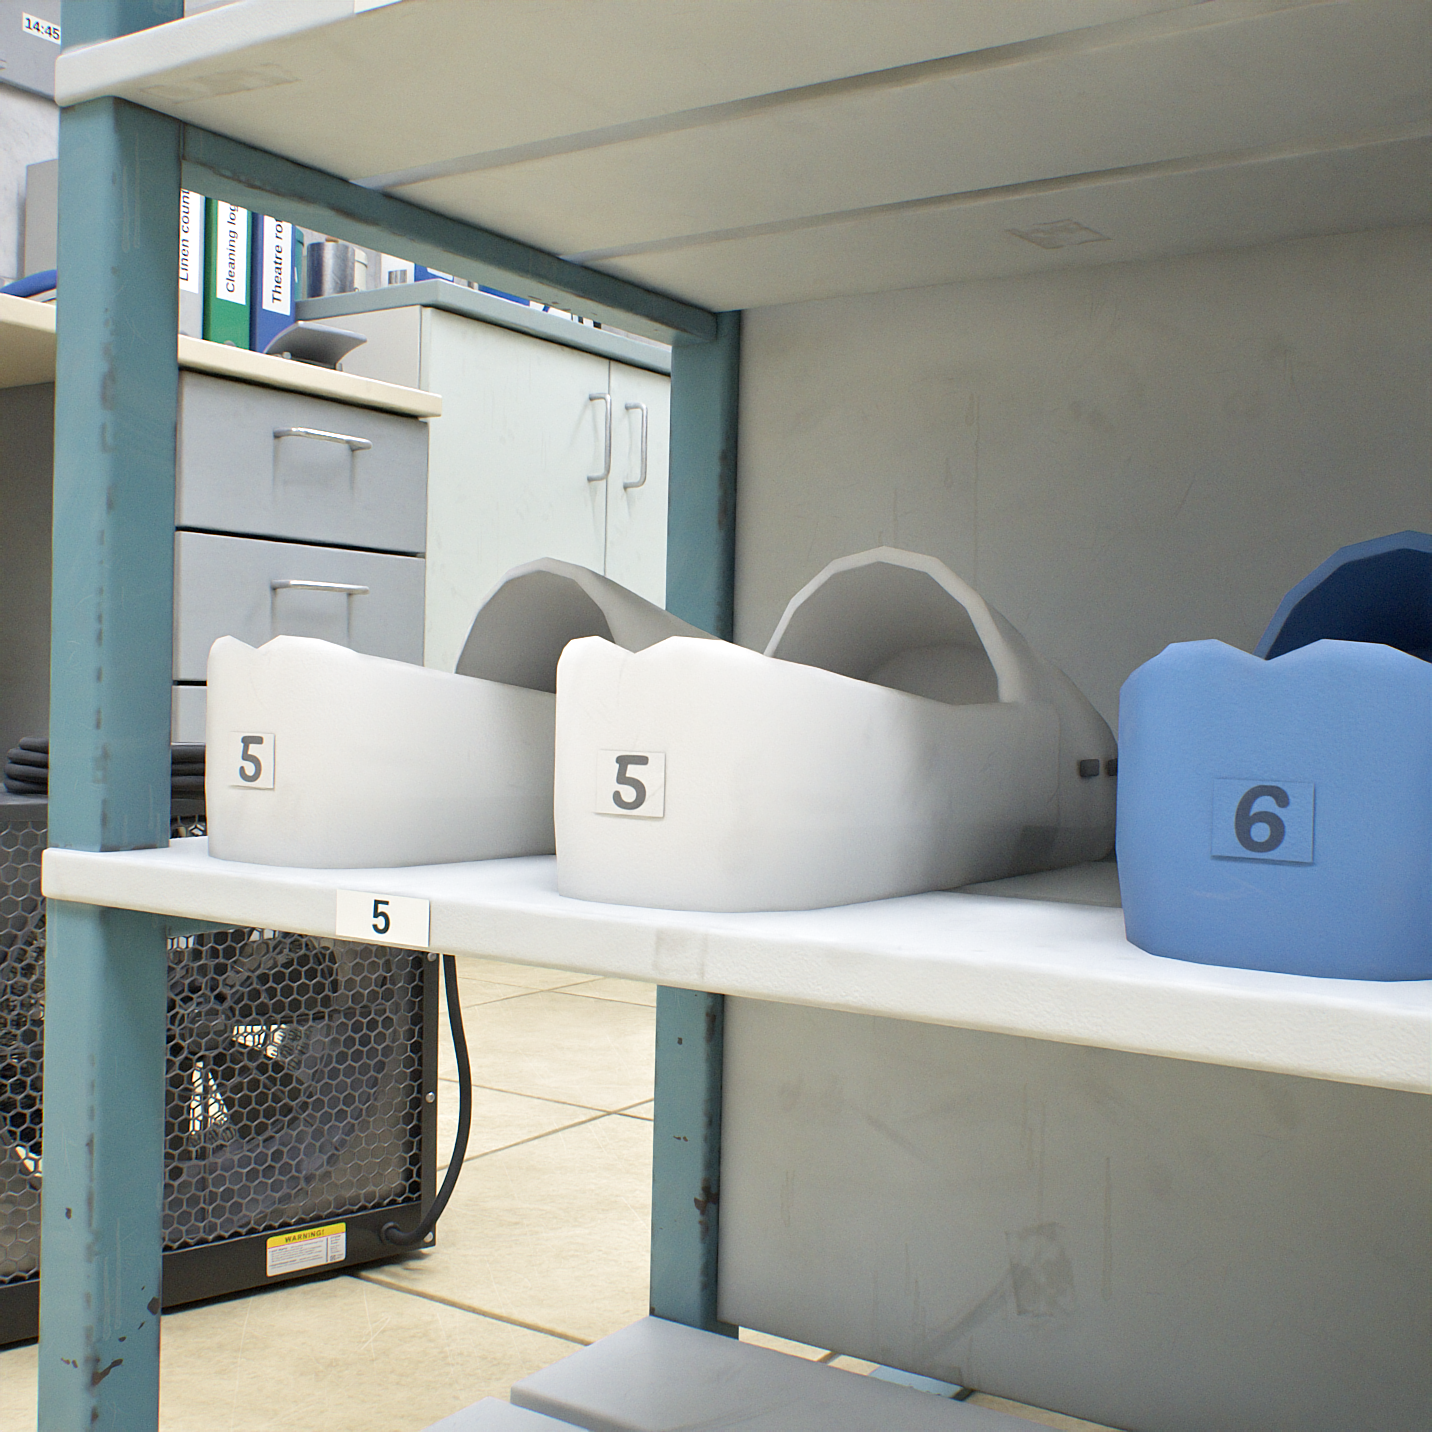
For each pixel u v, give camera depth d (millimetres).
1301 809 299
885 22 394
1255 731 304
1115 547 618
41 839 928
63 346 467
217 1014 989
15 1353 913
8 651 2016
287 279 2280
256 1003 1000
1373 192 516
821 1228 687
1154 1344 610
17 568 2006
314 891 409
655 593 2646
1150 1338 611
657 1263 722
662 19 396
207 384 1868
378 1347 932
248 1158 1096
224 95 454
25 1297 919
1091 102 444
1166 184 513
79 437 463
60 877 464
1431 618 422
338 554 2039
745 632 707
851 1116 679
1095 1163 623
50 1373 471
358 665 432
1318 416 578
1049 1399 633
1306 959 299
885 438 670
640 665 372
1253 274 590
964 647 510
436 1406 858
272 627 1956
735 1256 710
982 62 424
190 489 1853
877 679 525
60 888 464
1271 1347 587
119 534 461
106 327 458
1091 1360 624
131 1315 472
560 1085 1555
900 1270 667
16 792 961
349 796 432
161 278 470
